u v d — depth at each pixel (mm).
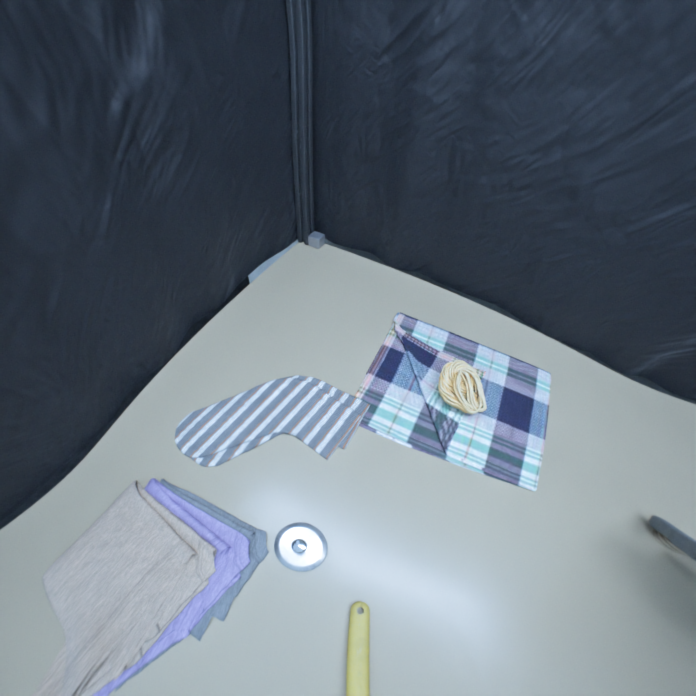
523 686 275
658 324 447
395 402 502
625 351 511
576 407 493
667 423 468
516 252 546
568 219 439
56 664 281
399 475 431
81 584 300
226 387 512
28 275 279
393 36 385
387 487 420
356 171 606
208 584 309
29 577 319
